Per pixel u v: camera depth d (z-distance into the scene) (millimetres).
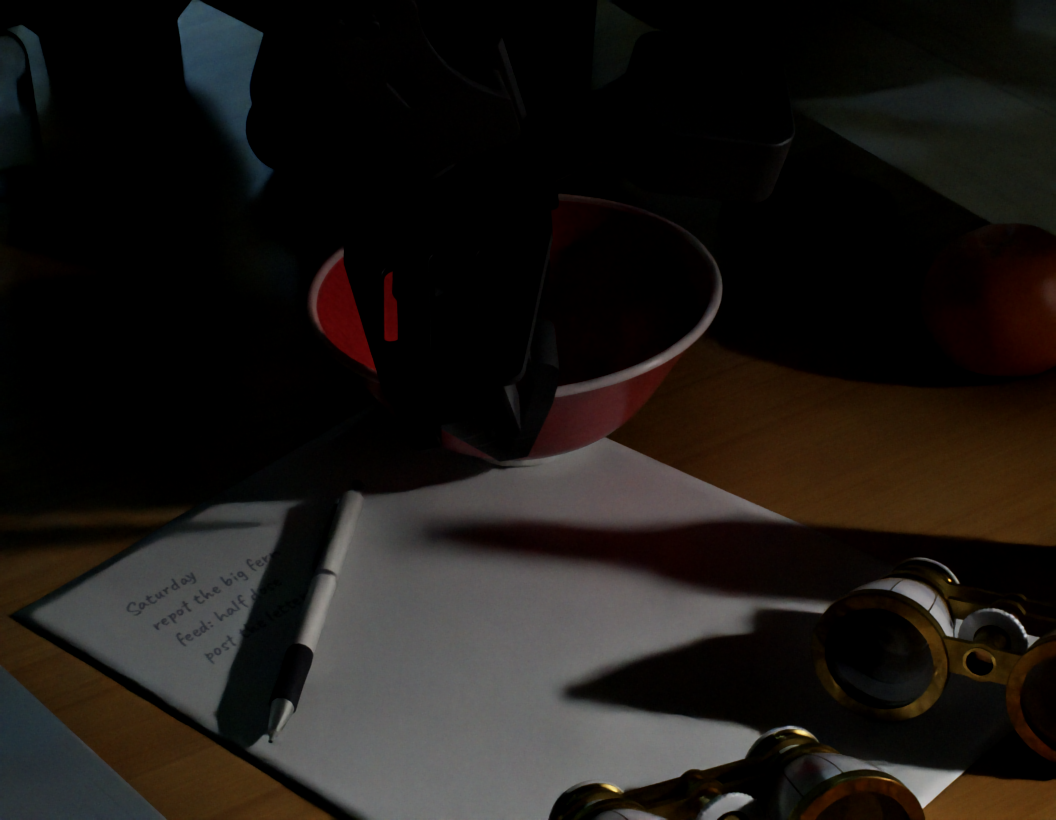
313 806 788
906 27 3038
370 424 971
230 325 1041
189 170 1163
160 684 843
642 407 971
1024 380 972
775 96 768
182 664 851
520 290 771
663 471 933
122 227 1119
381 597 877
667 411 968
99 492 943
